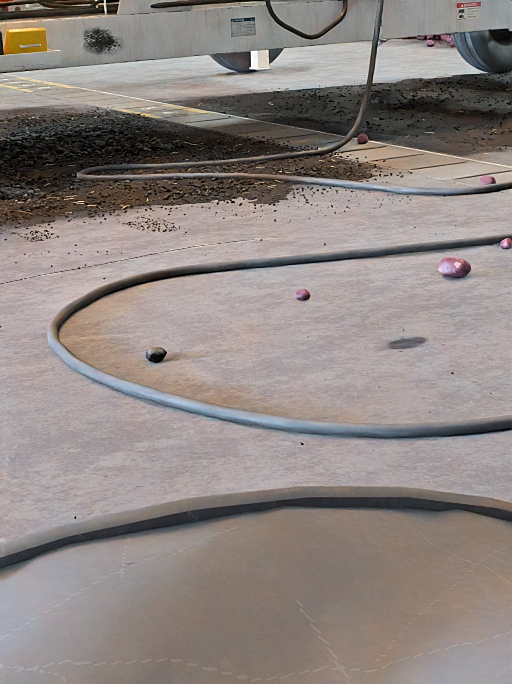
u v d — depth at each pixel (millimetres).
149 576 196
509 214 4505
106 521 212
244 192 5064
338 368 2940
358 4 6148
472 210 4599
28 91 9340
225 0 5740
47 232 4523
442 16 6432
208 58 11530
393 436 2502
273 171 5537
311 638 190
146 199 5038
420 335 3161
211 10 5736
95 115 7718
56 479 2383
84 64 5470
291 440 2523
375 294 3547
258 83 9217
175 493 2299
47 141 6576
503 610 201
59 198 5116
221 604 192
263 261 3884
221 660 181
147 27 5588
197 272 3846
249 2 6453
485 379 2826
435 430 2498
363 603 199
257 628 190
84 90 9249
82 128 6987
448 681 176
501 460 2384
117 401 2784
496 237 4061
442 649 186
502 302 3417
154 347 3040
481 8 6554
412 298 3492
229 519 220
